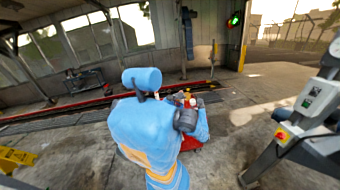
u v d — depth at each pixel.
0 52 2.477
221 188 1.061
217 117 2.143
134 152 0.512
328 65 0.324
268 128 1.656
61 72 4.131
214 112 2.293
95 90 4.543
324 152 0.347
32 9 2.378
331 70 0.317
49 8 2.623
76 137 2.035
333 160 0.314
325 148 0.359
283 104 2.133
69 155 1.635
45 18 2.958
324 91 0.333
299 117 0.464
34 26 3.002
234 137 1.651
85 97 3.996
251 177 0.941
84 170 1.390
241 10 3.217
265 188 0.958
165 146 0.445
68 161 1.528
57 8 2.774
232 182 1.091
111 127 0.497
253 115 2.007
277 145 0.618
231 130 1.791
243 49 3.756
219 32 4.231
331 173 0.381
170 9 3.565
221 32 4.236
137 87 0.495
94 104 3.258
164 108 0.500
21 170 1.383
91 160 1.542
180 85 3.535
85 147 1.786
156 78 0.484
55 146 1.836
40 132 2.286
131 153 0.537
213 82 3.576
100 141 1.903
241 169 1.197
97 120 2.519
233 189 1.026
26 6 2.169
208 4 3.574
